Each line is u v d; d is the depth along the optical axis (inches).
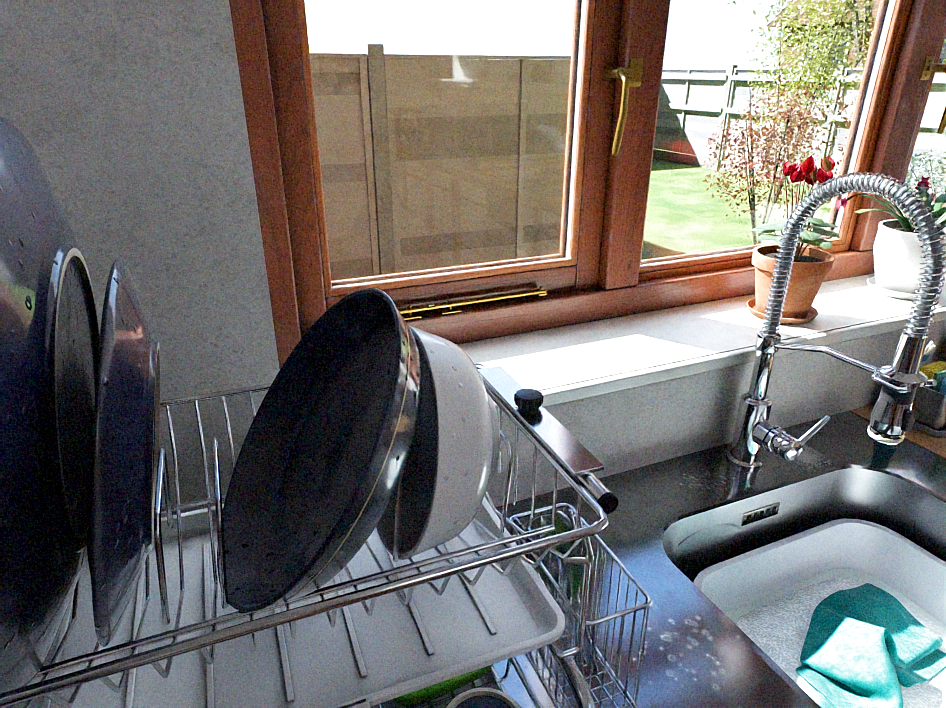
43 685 10.67
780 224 42.35
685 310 45.95
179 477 28.23
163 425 27.10
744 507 37.65
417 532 17.98
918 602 37.65
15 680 11.32
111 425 11.26
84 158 22.60
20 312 10.42
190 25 22.43
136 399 12.32
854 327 43.03
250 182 25.00
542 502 36.72
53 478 11.22
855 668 31.41
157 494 14.69
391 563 19.06
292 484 18.54
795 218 34.24
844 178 31.60
